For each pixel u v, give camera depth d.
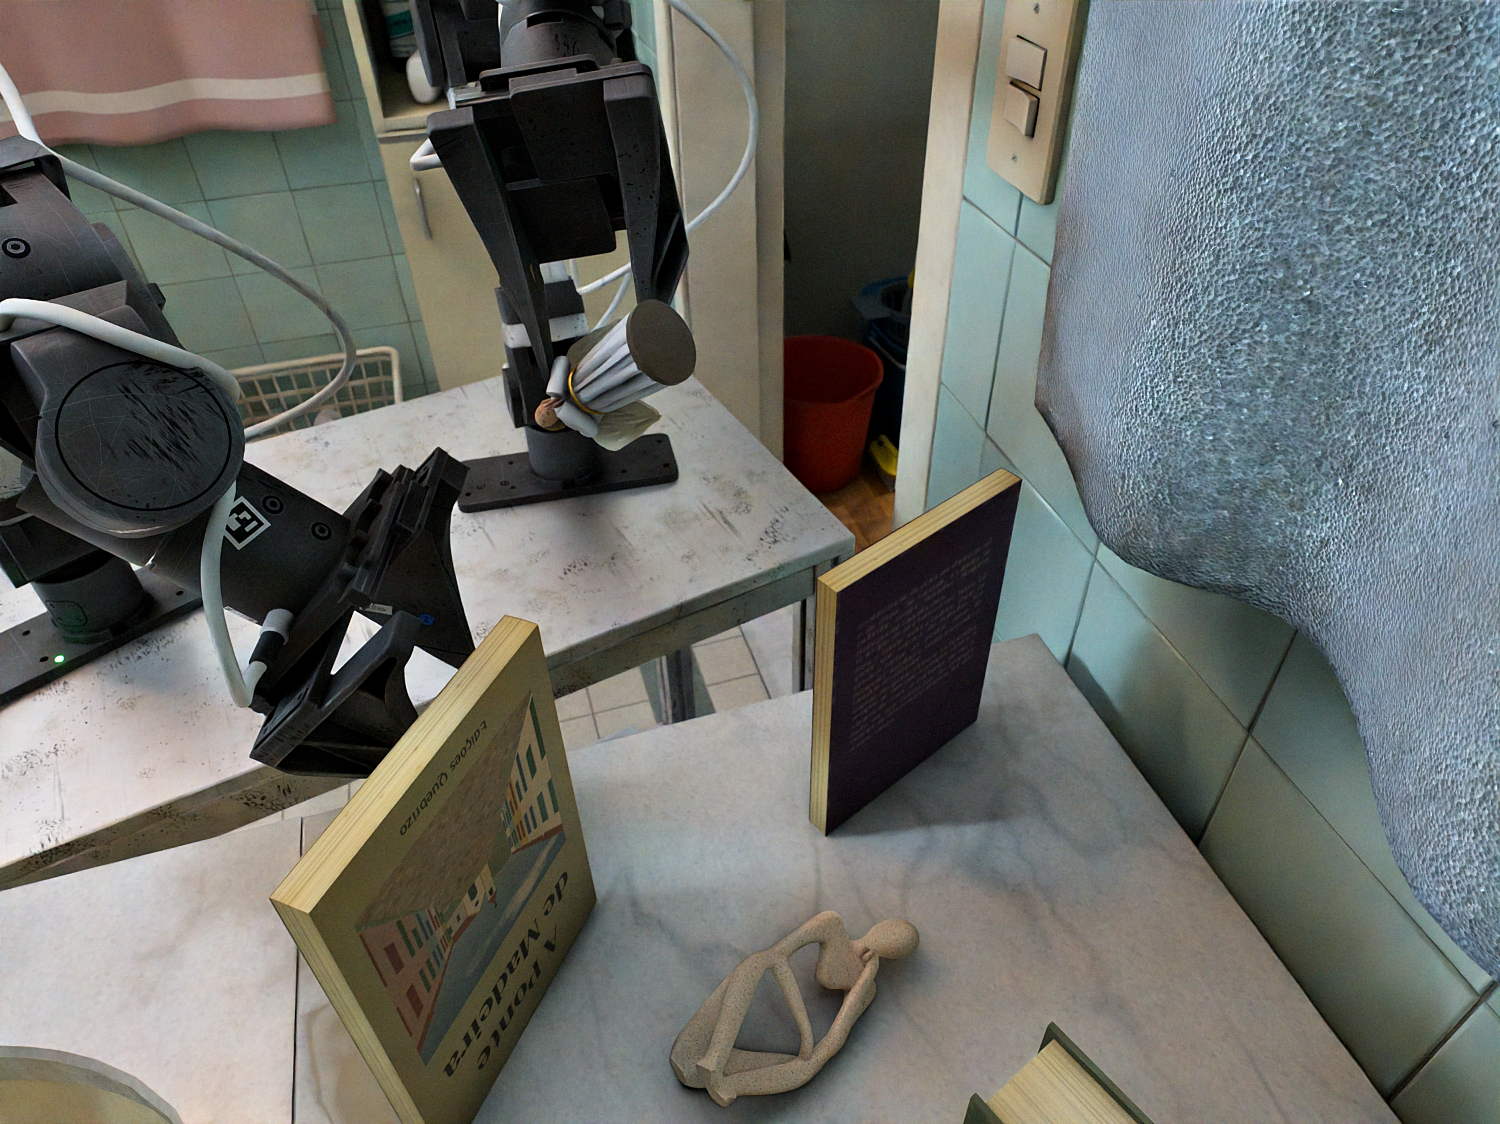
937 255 0.780
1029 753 0.630
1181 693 0.598
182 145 1.868
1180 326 0.396
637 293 0.463
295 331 2.137
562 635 0.792
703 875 0.568
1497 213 0.306
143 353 0.326
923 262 0.806
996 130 0.650
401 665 0.392
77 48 1.646
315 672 0.420
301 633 0.414
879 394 2.337
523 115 0.437
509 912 0.457
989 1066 0.488
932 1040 0.498
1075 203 0.480
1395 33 0.306
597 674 0.819
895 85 2.218
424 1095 0.422
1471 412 0.325
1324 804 0.503
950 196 0.740
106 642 0.778
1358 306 0.352
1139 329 0.418
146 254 1.961
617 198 0.509
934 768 0.622
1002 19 0.633
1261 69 0.337
